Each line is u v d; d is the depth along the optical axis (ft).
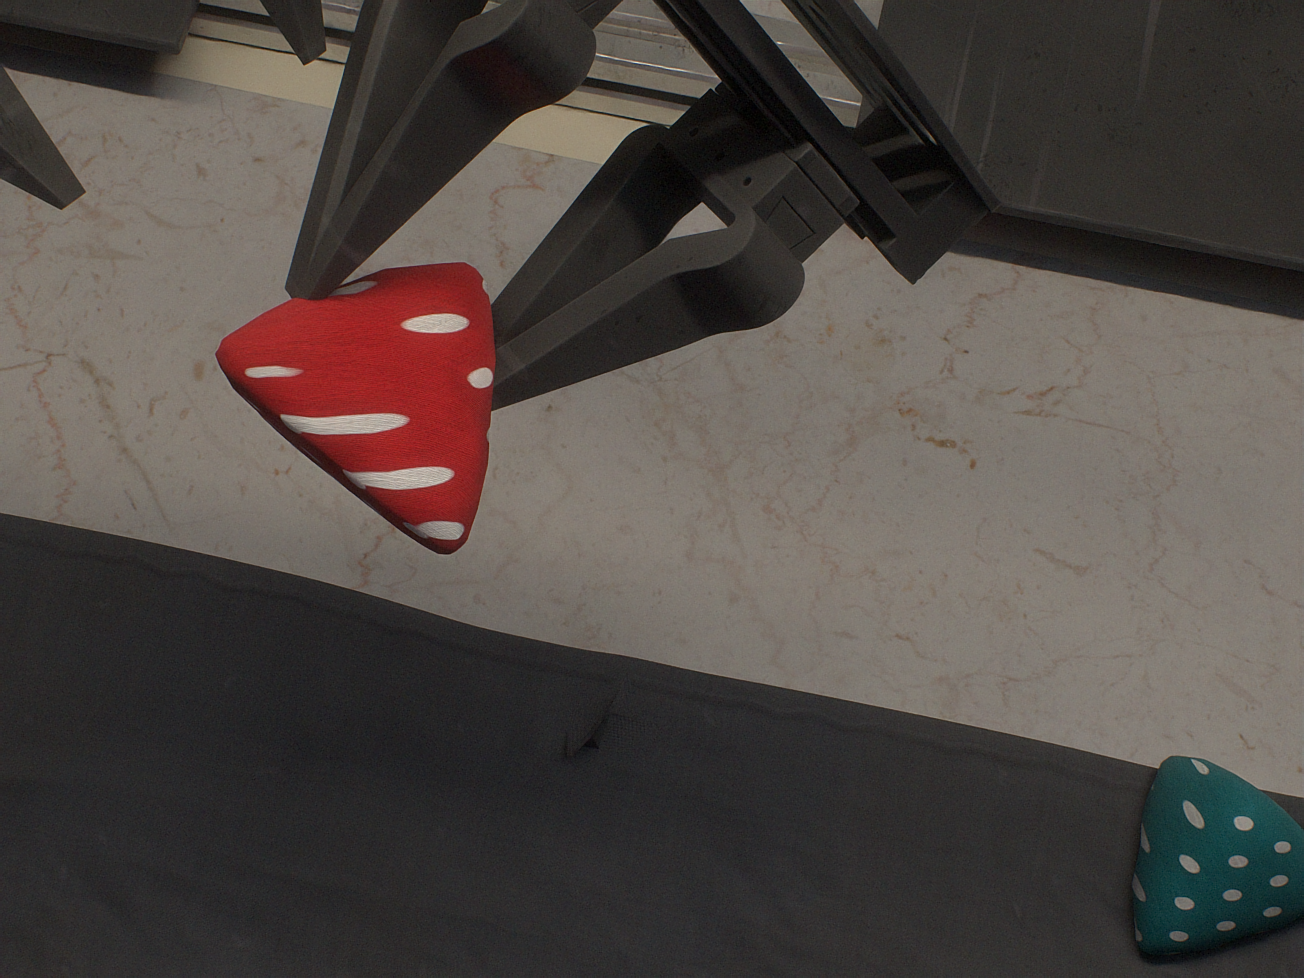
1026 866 2.493
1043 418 2.721
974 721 2.563
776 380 2.733
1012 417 2.720
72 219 2.799
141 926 2.442
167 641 2.575
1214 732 2.565
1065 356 2.756
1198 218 2.696
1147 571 2.643
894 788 2.526
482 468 1.673
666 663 2.582
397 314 1.649
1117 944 2.460
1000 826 2.511
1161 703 2.577
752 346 2.751
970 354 2.754
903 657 2.592
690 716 2.553
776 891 2.475
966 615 2.615
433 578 2.617
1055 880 2.487
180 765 2.516
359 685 2.559
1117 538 2.659
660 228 1.814
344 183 1.636
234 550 2.625
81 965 2.423
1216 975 2.449
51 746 2.521
